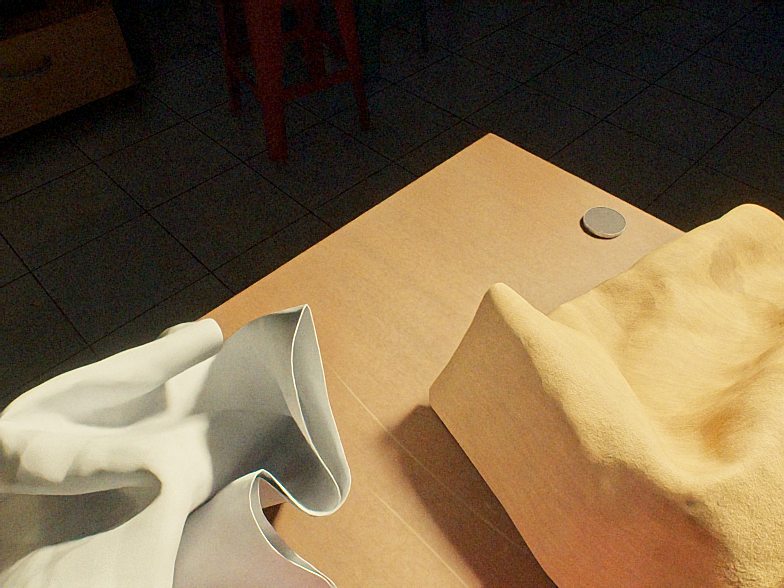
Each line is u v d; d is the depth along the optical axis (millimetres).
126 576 162
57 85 1636
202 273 1349
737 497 192
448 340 310
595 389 220
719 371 276
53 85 1629
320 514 188
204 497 197
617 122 1750
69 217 1481
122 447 186
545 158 1633
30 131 1698
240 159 1639
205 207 1503
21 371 1172
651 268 322
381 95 1861
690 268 319
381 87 1893
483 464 253
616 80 1912
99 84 1717
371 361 301
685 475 197
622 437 208
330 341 310
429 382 292
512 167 409
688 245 328
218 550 198
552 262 347
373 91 1877
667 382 274
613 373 231
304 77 1939
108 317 1264
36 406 213
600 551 209
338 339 311
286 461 263
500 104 1820
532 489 229
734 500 192
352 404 284
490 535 243
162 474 176
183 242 1418
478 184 397
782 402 208
